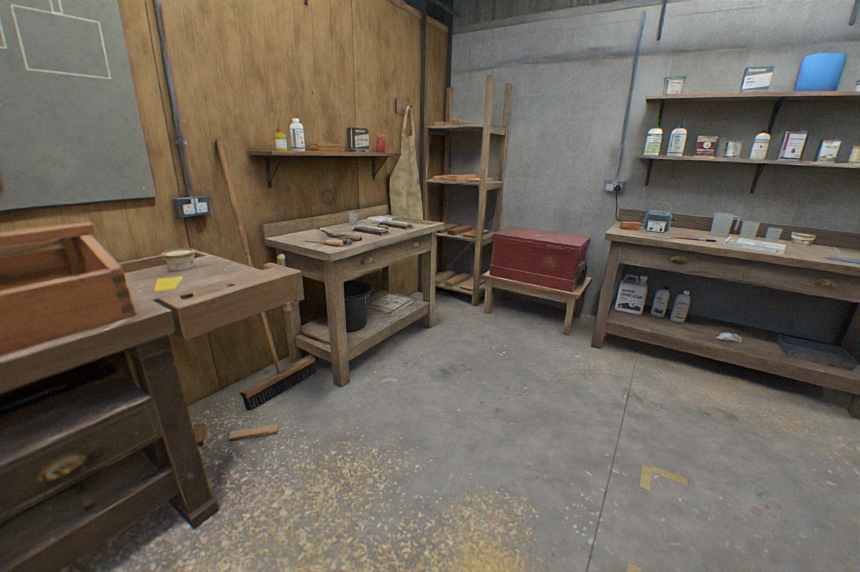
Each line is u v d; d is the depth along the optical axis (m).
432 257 2.725
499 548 1.283
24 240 0.955
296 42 2.038
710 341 2.323
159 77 1.540
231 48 1.759
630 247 2.367
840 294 1.860
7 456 0.872
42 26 1.199
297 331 2.310
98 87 1.365
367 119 2.624
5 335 0.819
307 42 2.096
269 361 2.342
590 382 2.264
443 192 3.639
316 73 2.191
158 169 1.613
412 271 3.524
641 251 2.337
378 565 1.219
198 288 1.266
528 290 2.944
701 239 2.223
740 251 2.019
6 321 0.816
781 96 2.050
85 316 0.944
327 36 2.198
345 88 2.399
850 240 2.157
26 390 1.121
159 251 1.685
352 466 1.614
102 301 0.969
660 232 2.423
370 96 2.600
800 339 2.260
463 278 3.635
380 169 2.850
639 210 2.757
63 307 0.901
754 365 2.169
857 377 1.940
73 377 1.198
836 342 2.305
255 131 1.954
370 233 2.260
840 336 2.273
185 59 1.606
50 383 1.161
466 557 1.251
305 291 2.475
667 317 2.668
